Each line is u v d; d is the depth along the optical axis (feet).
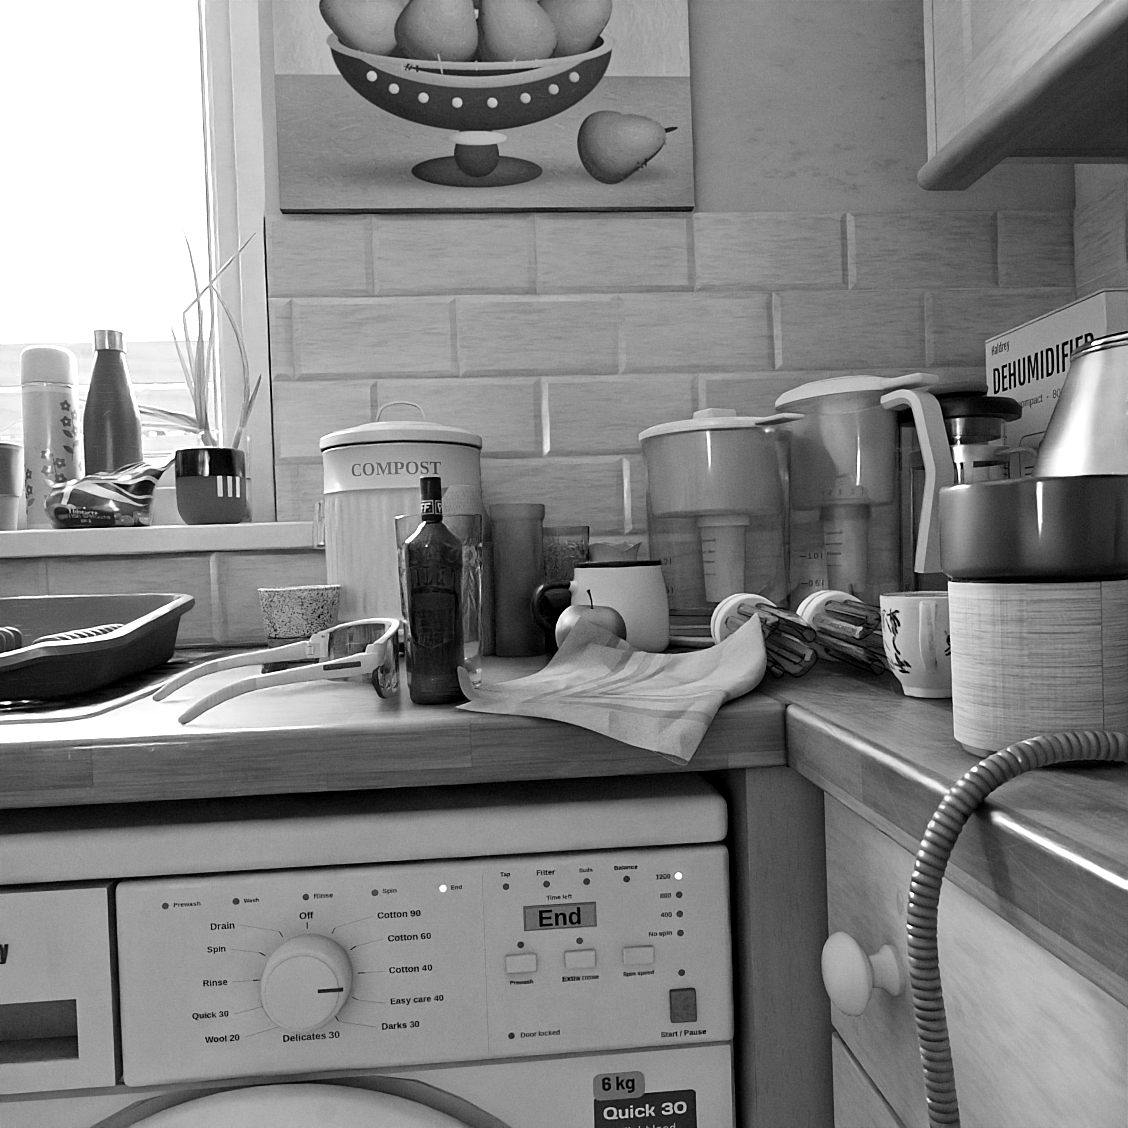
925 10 3.086
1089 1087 1.037
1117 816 1.055
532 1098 1.971
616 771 1.867
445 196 3.705
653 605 2.800
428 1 3.690
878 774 1.430
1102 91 2.641
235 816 1.938
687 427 3.081
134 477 3.646
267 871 1.918
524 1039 1.945
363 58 3.673
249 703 2.164
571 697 1.989
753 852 1.925
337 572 3.245
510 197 3.726
